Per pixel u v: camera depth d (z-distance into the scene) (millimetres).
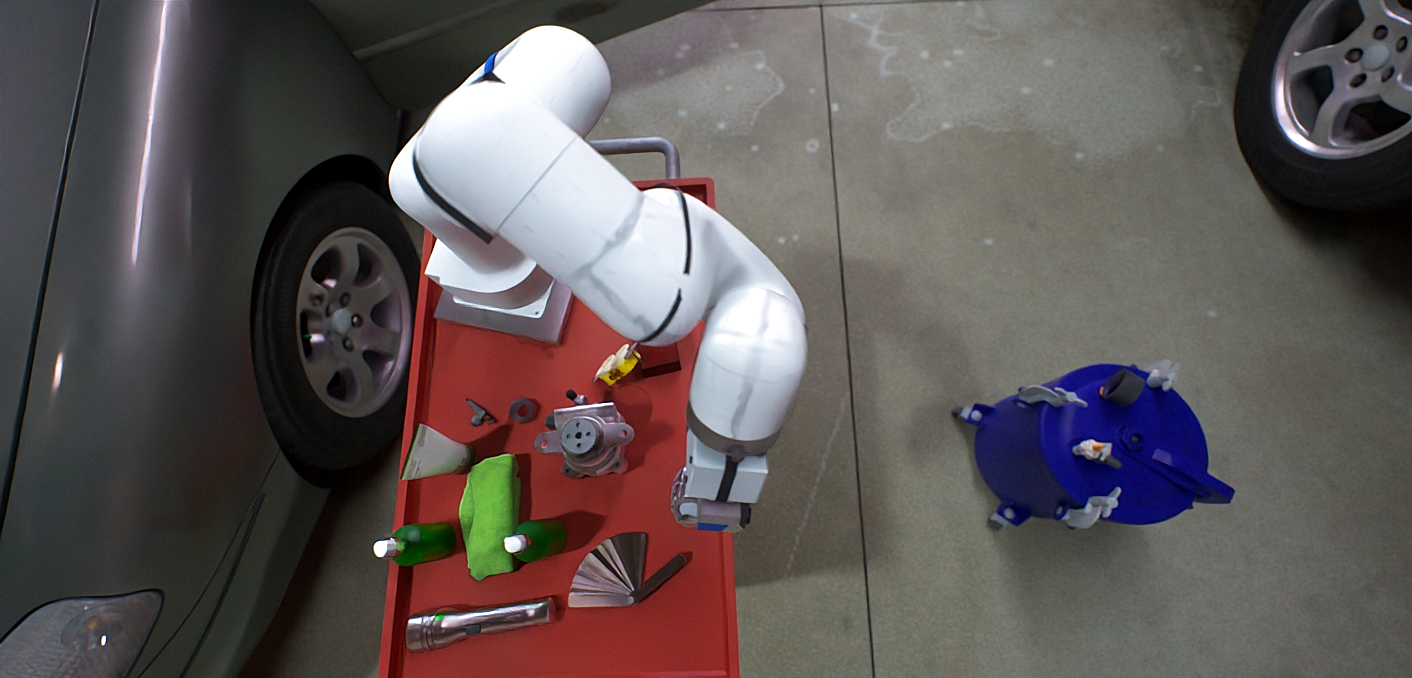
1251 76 1677
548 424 716
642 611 721
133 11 901
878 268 1680
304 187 1195
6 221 829
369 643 1463
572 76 430
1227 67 1811
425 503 771
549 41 431
